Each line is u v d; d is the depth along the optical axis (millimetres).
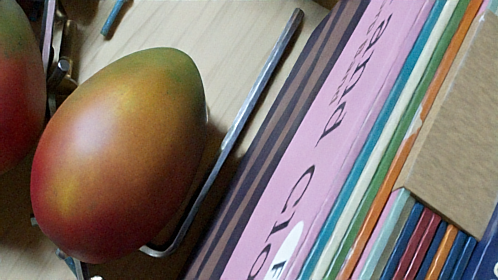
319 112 385
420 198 268
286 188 355
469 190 273
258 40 634
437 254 269
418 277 266
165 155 498
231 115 613
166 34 634
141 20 638
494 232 266
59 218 489
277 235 316
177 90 518
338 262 267
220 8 642
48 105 594
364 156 280
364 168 279
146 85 505
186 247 579
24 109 523
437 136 274
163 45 631
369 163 279
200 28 636
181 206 589
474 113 280
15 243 578
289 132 443
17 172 595
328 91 395
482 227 271
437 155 273
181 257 577
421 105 286
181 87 523
